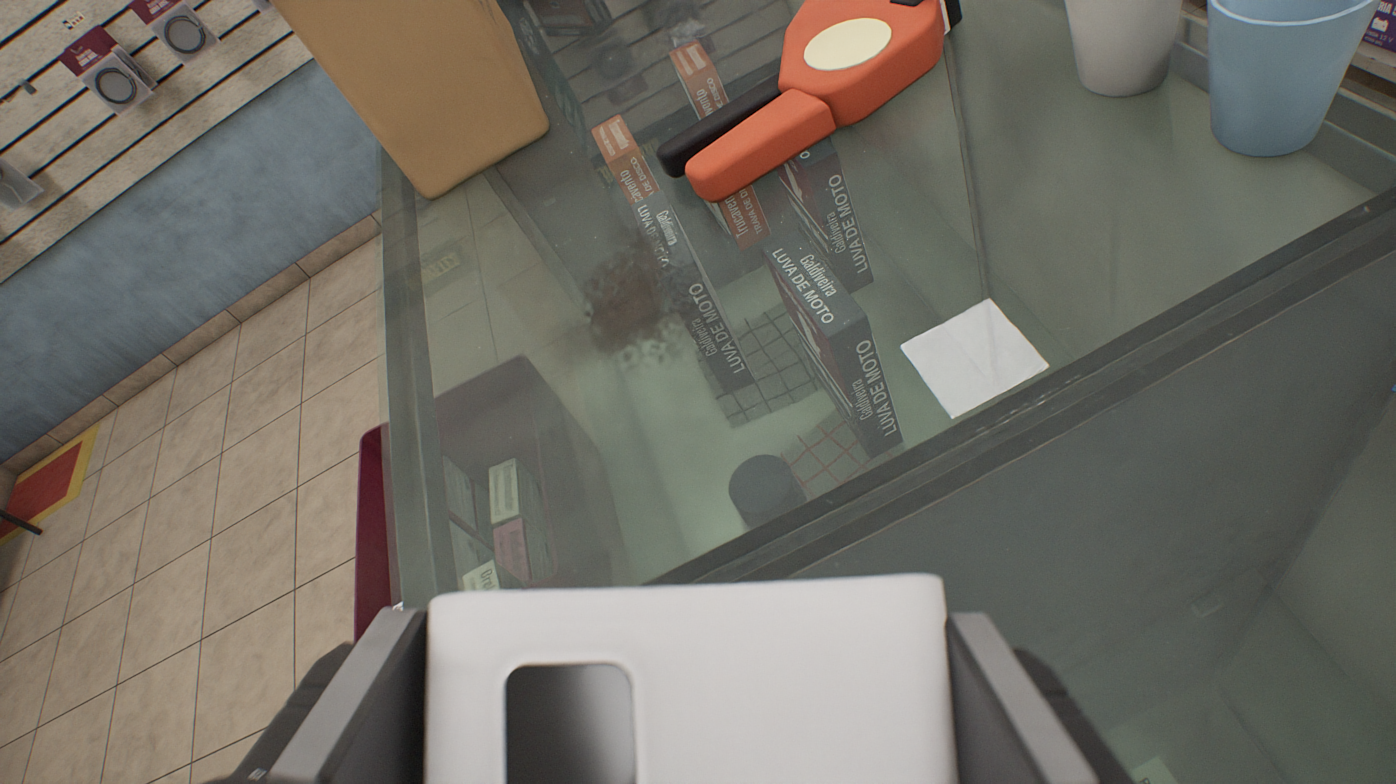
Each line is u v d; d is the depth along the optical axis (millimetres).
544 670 92
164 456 2424
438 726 91
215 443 2332
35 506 2629
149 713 1773
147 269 2459
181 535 2134
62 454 2771
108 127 2094
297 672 1663
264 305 2701
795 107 484
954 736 94
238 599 1877
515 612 95
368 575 1309
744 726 91
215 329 2700
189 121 2165
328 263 2671
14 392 2597
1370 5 294
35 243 2248
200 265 2517
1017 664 91
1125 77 412
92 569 2233
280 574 1867
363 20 538
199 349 2734
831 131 493
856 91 480
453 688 91
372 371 2196
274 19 2052
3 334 2434
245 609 1846
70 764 1780
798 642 96
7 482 2782
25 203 2095
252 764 77
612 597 96
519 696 90
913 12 490
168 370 2749
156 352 2687
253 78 2145
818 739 91
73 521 2448
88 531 2369
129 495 2383
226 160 2304
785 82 501
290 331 2528
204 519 2130
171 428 2508
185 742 1672
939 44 496
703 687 93
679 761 89
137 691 1835
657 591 97
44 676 2029
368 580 1303
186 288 2557
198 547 2067
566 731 89
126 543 2233
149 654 1897
